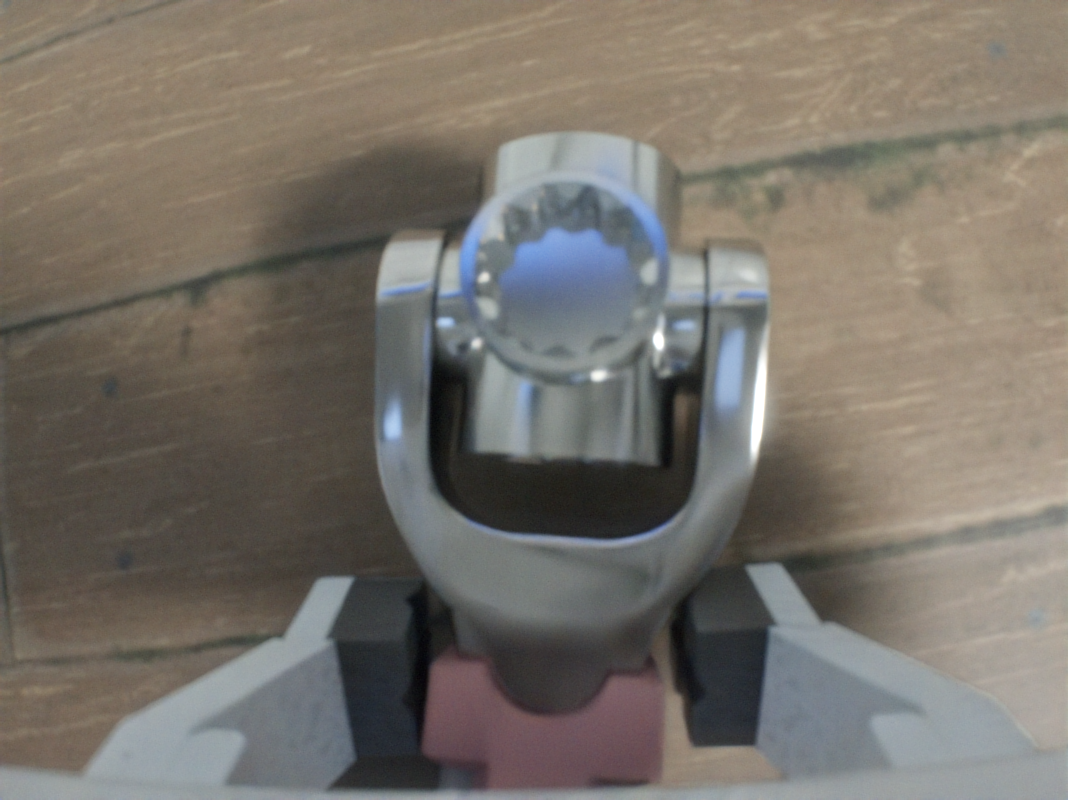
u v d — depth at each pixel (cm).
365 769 10.9
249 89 12.6
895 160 11.0
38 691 11.8
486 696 8.0
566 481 11.1
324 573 11.4
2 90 13.5
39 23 13.6
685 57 11.7
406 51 12.3
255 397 11.9
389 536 11.3
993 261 10.7
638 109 11.7
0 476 12.4
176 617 11.6
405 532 8.7
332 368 11.8
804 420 10.8
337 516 11.5
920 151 11.0
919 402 10.6
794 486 10.7
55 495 12.2
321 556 11.4
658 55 11.7
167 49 13.0
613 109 11.7
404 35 12.4
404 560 11.3
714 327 7.9
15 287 12.8
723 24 11.7
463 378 8.8
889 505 10.4
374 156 12.1
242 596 11.5
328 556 11.4
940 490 10.4
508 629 8.4
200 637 11.5
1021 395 10.4
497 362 8.1
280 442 11.7
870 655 6.9
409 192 12.0
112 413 12.2
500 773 7.9
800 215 11.1
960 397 10.5
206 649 11.5
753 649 7.8
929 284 10.7
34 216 12.9
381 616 8.3
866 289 10.9
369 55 12.4
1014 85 10.9
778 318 11.0
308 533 11.5
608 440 7.7
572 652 8.3
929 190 10.9
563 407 7.7
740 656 7.8
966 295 10.7
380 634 8.0
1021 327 10.5
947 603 10.2
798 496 10.6
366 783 10.9
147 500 11.9
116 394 12.2
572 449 7.6
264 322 12.0
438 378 8.9
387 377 8.5
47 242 12.8
